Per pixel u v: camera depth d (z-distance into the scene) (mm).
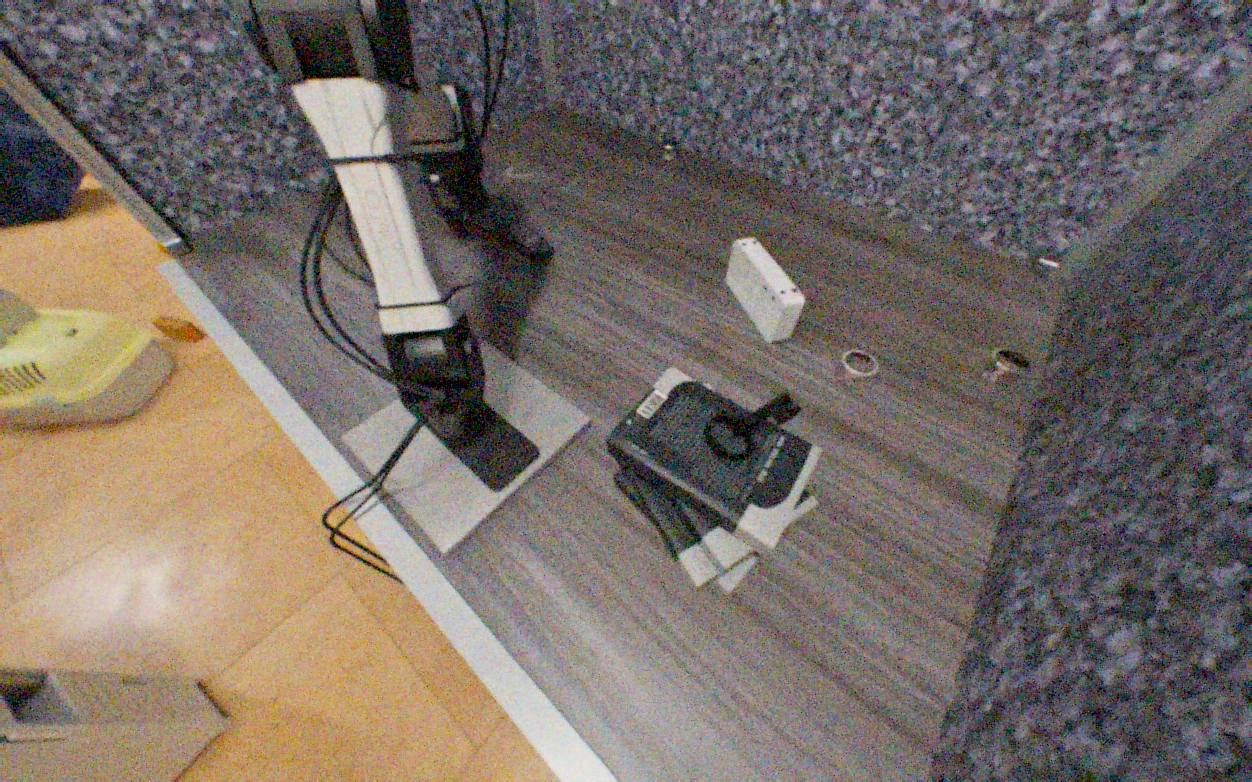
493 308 667
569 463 493
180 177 741
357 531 1204
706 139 1004
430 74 442
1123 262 560
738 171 980
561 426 511
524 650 374
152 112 681
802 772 325
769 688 358
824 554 429
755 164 964
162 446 1376
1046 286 712
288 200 875
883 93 738
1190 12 505
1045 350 616
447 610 397
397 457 393
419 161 524
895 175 801
